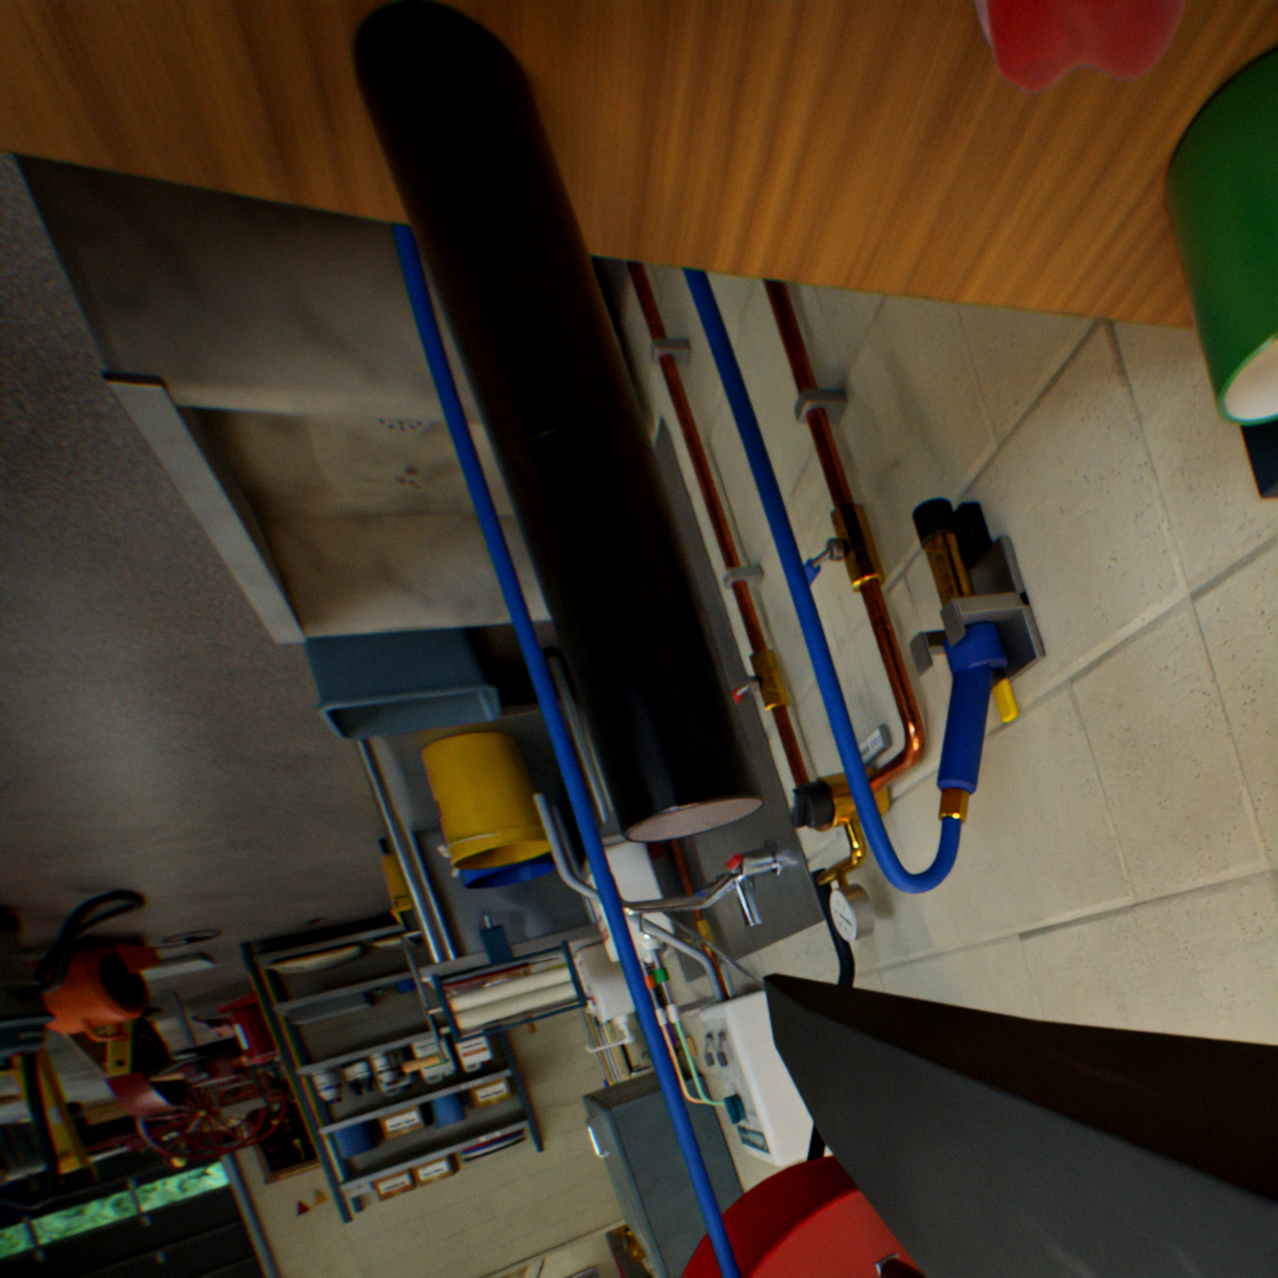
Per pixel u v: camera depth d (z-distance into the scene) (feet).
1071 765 2.471
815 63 0.937
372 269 3.885
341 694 6.876
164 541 5.577
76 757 7.977
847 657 3.462
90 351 4.253
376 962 19.269
